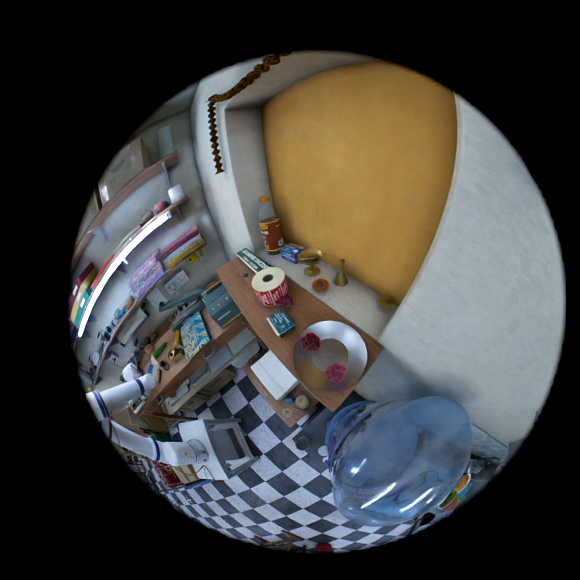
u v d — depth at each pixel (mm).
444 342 146
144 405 304
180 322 735
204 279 1047
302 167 253
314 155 211
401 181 153
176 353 601
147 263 438
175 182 408
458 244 82
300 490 508
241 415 1009
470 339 108
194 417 874
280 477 606
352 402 642
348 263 369
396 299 319
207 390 996
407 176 140
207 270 1032
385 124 87
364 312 316
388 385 351
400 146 107
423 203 153
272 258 465
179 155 281
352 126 119
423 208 158
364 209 240
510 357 52
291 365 248
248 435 880
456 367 141
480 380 102
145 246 462
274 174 322
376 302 332
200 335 696
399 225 211
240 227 453
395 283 296
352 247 326
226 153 208
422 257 213
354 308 324
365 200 225
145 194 258
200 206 687
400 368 261
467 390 130
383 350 272
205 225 811
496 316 69
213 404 1033
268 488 488
